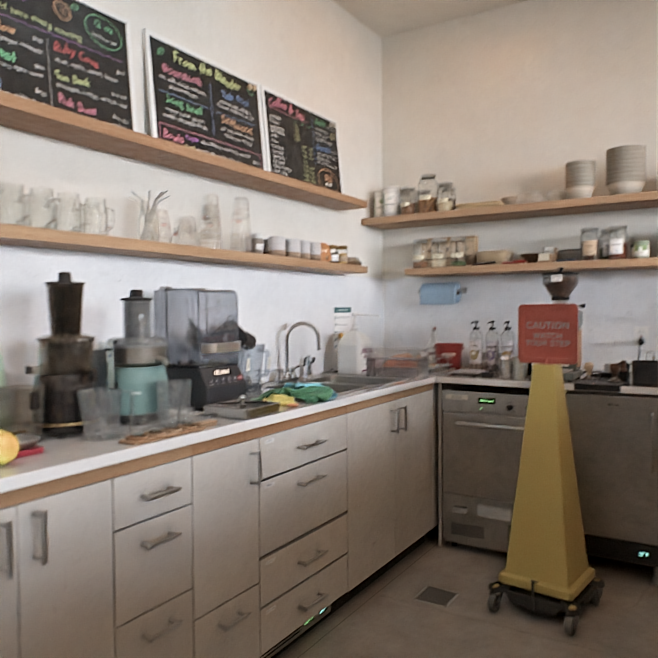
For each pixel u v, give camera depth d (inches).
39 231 75.15
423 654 92.86
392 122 165.18
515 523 106.68
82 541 61.07
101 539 62.93
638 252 125.69
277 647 92.36
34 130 81.17
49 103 82.75
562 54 142.63
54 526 58.50
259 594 84.70
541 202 134.36
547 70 144.42
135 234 97.43
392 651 93.73
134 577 66.50
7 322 79.64
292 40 132.28
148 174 99.54
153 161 98.27
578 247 141.81
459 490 132.07
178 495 71.78
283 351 129.54
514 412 125.65
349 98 152.44
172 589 71.10
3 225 71.40
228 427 77.75
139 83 97.89
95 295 90.75
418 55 160.92
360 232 157.50
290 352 131.63
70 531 59.93
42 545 55.92
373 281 162.50
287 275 130.54
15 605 55.32
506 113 149.55
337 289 147.42
